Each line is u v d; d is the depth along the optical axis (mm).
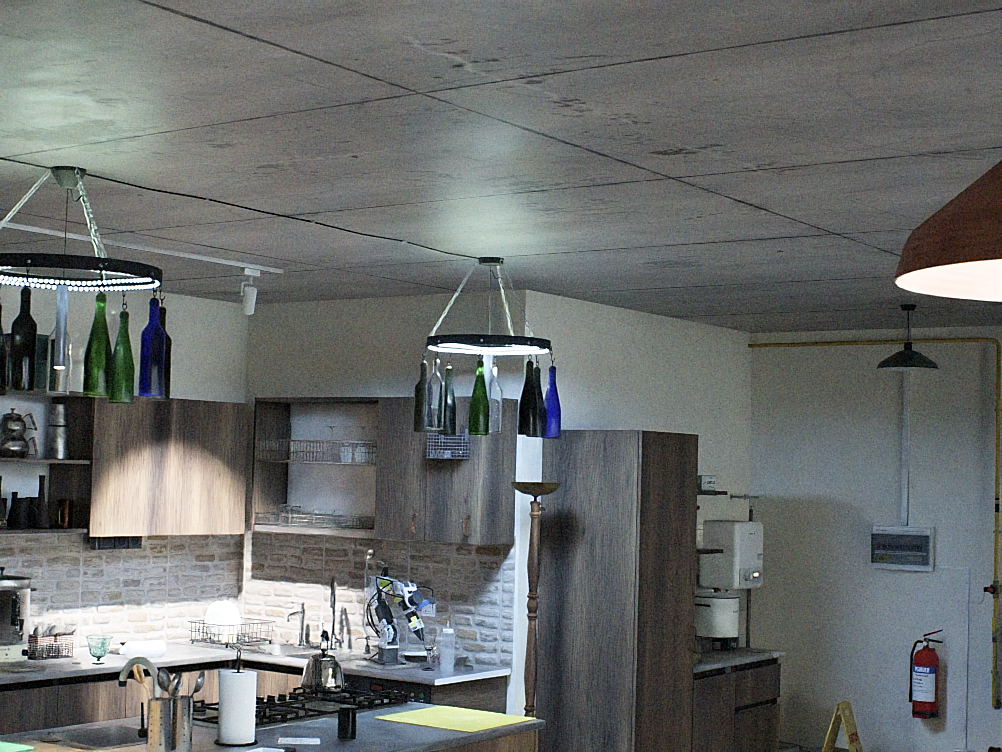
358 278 7700
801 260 6623
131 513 7920
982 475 9093
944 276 1700
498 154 4583
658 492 7832
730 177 4832
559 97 3863
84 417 7778
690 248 6369
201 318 8804
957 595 9133
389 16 3205
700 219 5642
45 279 5228
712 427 9570
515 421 7915
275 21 3262
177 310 8658
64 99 4016
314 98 3943
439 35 3337
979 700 9015
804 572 9704
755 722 8677
